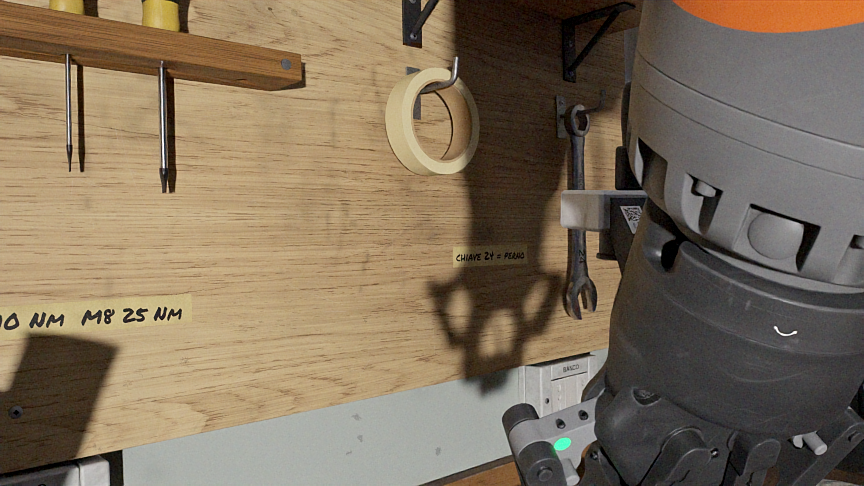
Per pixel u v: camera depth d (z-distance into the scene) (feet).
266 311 1.947
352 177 2.150
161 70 1.666
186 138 1.800
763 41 0.457
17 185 1.537
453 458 2.553
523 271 2.682
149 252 1.732
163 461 1.842
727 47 0.479
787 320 0.570
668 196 0.571
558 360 2.857
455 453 2.560
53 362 1.581
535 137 2.742
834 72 0.436
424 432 2.460
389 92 2.253
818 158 0.466
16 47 1.459
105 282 1.661
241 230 1.900
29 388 1.547
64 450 1.593
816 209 0.485
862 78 0.430
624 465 0.747
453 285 2.432
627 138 0.657
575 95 2.921
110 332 1.667
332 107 2.104
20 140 1.542
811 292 0.577
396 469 2.373
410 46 2.315
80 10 1.525
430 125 2.370
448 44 2.432
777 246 0.524
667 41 0.533
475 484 2.534
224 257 1.866
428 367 2.349
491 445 2.689
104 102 1.664
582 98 2.954
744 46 0.468
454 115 2.344
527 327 2.694
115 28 1.525
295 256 2.012
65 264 1.602
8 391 1.519
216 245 1.851
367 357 2.179
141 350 1.715
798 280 0.573
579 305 2.760
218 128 1.859
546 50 2.796
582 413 0.733
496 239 2.583
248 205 1.915
